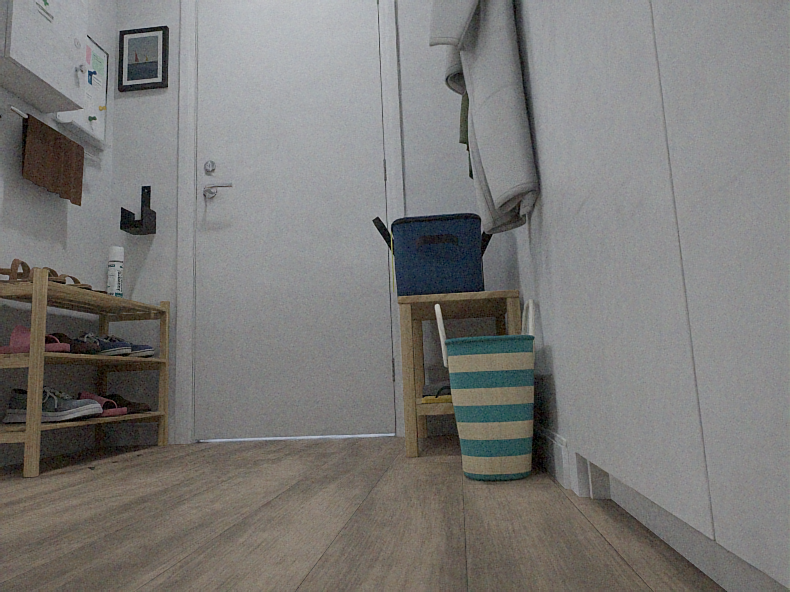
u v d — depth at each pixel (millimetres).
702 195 432
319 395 2179
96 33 2366
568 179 900
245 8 2453
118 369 2212
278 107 2370
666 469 542
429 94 2302
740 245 380
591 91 732
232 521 908
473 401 1167
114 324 2315
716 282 417
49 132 1938
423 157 2267
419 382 2060
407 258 1648
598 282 753
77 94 1972
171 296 2304
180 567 686
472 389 1168
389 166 2265
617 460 712
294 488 1168
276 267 2272
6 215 1826
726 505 422
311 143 2330
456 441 1882
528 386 1168
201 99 2415
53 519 977
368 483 1189
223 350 2248
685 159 459
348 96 2341
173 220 2351
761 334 360
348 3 2401
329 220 2274
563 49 882
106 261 2343
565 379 1039
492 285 2164
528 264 1444
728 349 405
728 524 421
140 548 776
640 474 623
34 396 1510
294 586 606
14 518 999
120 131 2437
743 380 386
